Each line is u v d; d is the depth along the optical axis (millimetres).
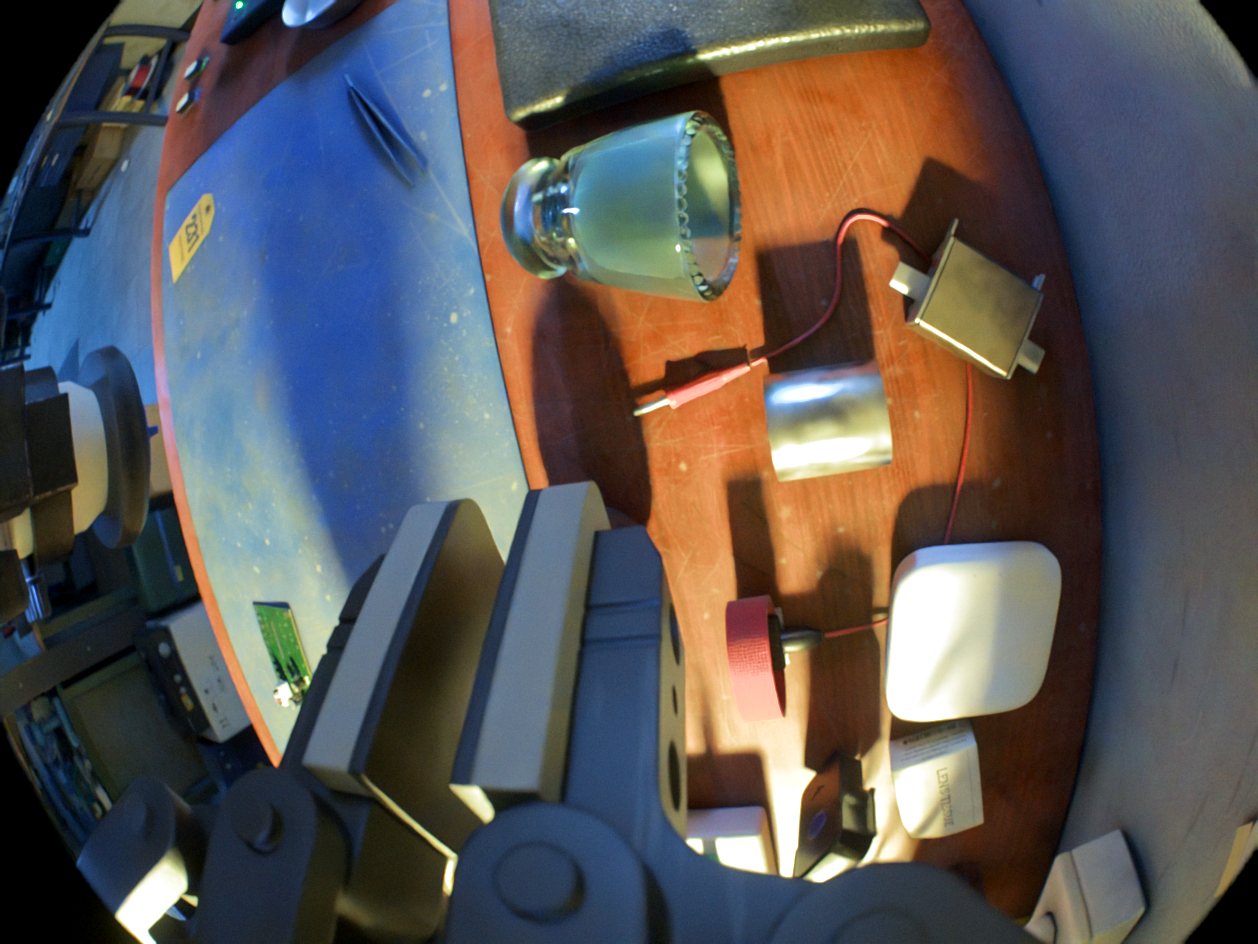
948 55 231
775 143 264
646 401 302
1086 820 248
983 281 227
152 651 1179
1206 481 148
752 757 323
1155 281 162
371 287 326
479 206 305
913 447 275
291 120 324
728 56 235
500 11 247
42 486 121
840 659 301
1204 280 124
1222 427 131
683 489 305
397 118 304
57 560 146
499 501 328
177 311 383
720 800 334
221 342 369
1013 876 297
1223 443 132
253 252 348
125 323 1540
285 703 396
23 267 1687
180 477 415
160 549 1355
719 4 224
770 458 293
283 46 320
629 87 252
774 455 247
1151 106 112
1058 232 236
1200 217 112
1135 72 110
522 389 316
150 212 1426
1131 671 220
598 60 243
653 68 240
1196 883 78
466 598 62
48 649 829
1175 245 137
